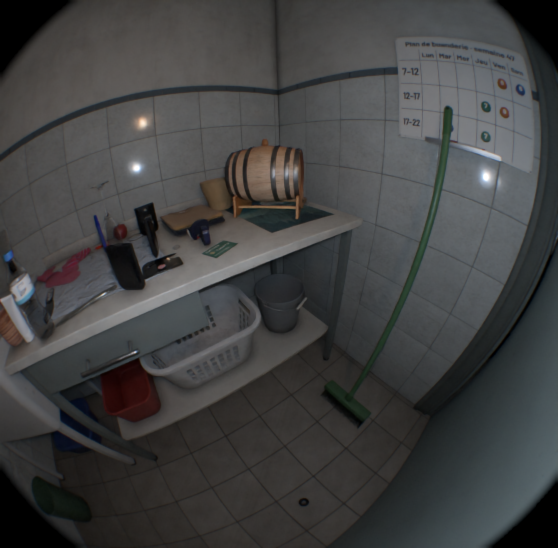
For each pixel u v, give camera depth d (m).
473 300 0.524
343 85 0.596
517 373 0.259
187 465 0.636
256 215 0.760
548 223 0.230
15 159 0.235
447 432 0.459
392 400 0.907
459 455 0.280
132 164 0.645
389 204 0.693
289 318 0.998
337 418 0.869
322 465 0.668
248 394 1.004
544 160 0.174
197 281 0.427
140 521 0.288
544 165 0.180
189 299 0.444
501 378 0.332
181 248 0.554
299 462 0.691
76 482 0.289
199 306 0.469
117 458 0.483
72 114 0.357
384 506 0.366
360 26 0.376
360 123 0.635
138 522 0.277
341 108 0.660
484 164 0.361
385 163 0.636
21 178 0.300
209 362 0.740
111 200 0.649
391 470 0.585
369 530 0.268
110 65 0.343
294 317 1.021
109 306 0.345
